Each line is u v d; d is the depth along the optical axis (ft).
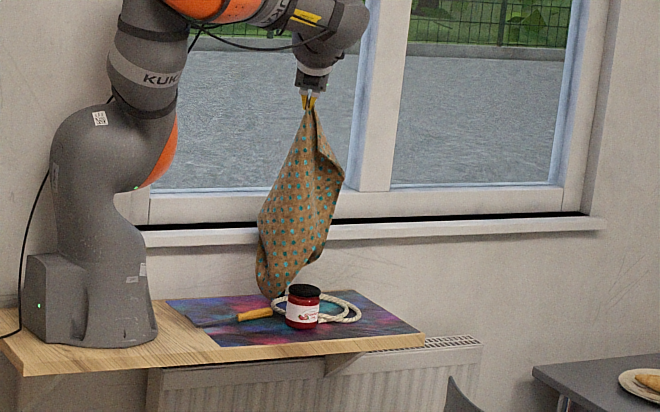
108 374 10.106
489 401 11.482
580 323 11.620
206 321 9.698
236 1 8.101
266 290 9.992
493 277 11.132
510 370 11.472
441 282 10.954
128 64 8.469
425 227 10.612
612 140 11.207
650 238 11.658
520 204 11.197
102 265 9.019
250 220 10.328
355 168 10.642
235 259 10.219
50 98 9.368
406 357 10.609
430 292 10.941
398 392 10.684
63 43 9.293
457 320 11.118
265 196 10.318
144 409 10.295
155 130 8.832
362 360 10.466
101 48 9.399
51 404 10.007
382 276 10.731
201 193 10.215
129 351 9.052
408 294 10.868
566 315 11.535
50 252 9.678
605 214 11.393
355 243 10.557
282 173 9.823
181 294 10.139
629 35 10.983
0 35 9.122
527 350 11.481
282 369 10.226
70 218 8.974
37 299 9.110
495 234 11.021
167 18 8.427
